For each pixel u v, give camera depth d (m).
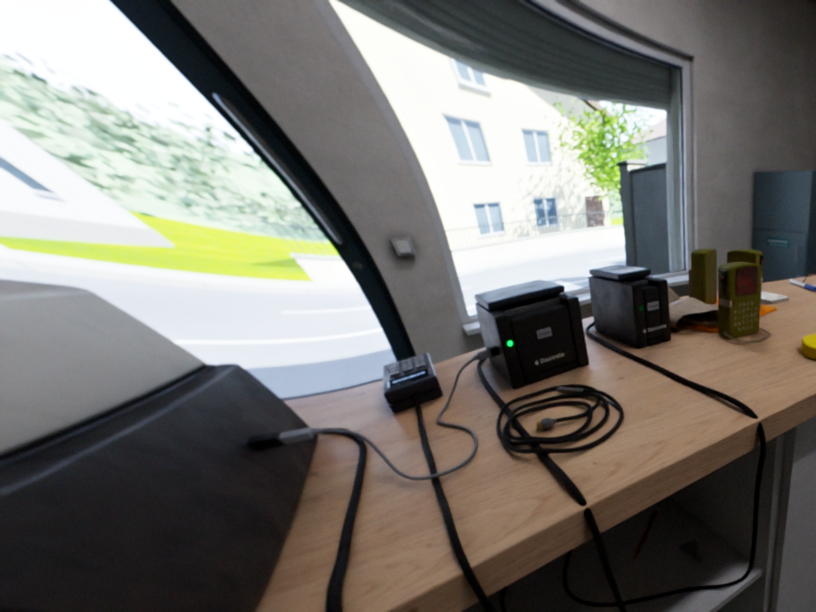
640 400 0.484
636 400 0.484
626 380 0.534
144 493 0.205
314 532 0.270
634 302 0.592
